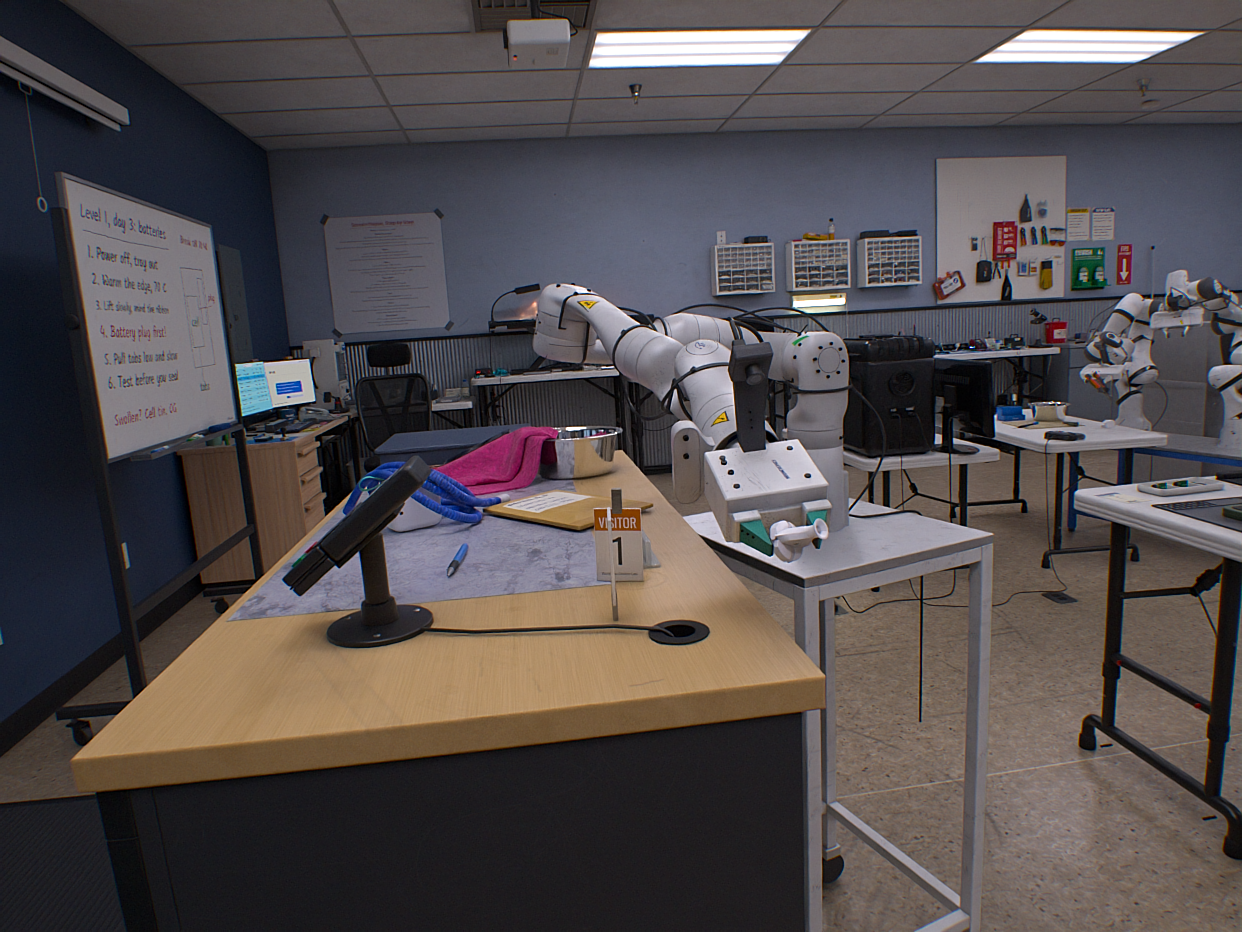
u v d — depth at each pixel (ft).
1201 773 6.571
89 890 5.933
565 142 20.347
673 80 16.118
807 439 4.177
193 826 1.984
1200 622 9.649
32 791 7.442
